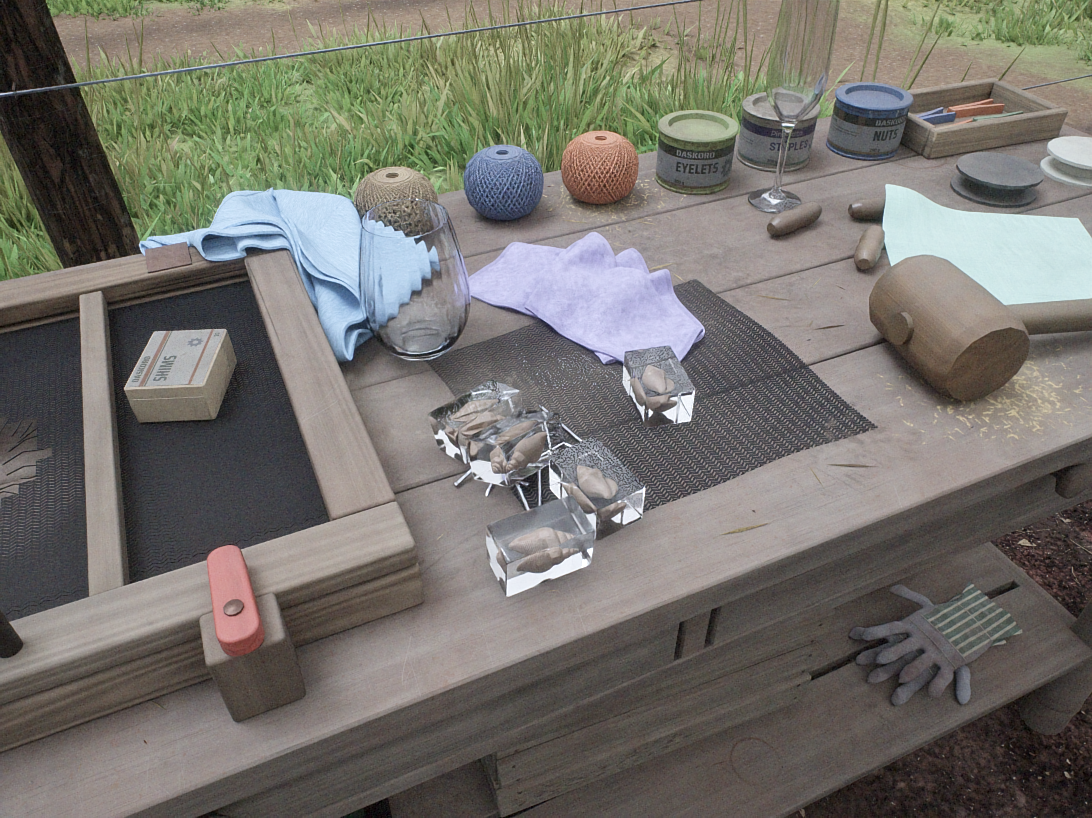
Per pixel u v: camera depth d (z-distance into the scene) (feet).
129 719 1.481
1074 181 3.086
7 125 3.067
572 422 2.084
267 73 12.006
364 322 2.362
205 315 2.284
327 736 1.459
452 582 1.708
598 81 11.826
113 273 2.314
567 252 2.556
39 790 1.385
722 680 3.178
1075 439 2.024
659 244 2.782
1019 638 3.809
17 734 1.418
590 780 3.253
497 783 3.095
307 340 2.058
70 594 1.561
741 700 3.351
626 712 3.082
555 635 1.608
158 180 9.343
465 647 1.589
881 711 3.538
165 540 1.662
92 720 1.480
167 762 1.420
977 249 2.722
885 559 2.300
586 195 2.934
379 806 3.218
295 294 2.221
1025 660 3.720
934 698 3.582
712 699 3.208
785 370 2.244
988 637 3.736
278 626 1.403
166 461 1.838
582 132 10.518
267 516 1.709
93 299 2.230
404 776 1.937
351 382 2.222
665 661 2.120
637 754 3.264
